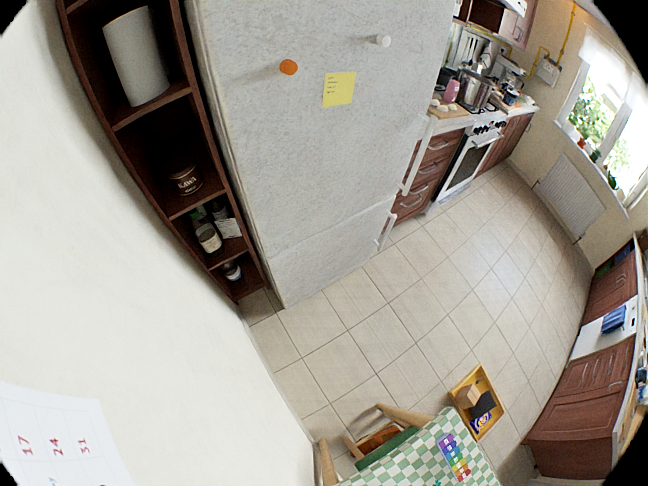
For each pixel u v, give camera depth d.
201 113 0.458
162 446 0.161
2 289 0.058
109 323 0.203
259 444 0.415
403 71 0.431
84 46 0.185
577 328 1.128
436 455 0.402
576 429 0.377
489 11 0.645
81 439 0.071
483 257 1.532
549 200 1.803
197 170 0.646
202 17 0.192
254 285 1.321
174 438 0.191
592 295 1.125
